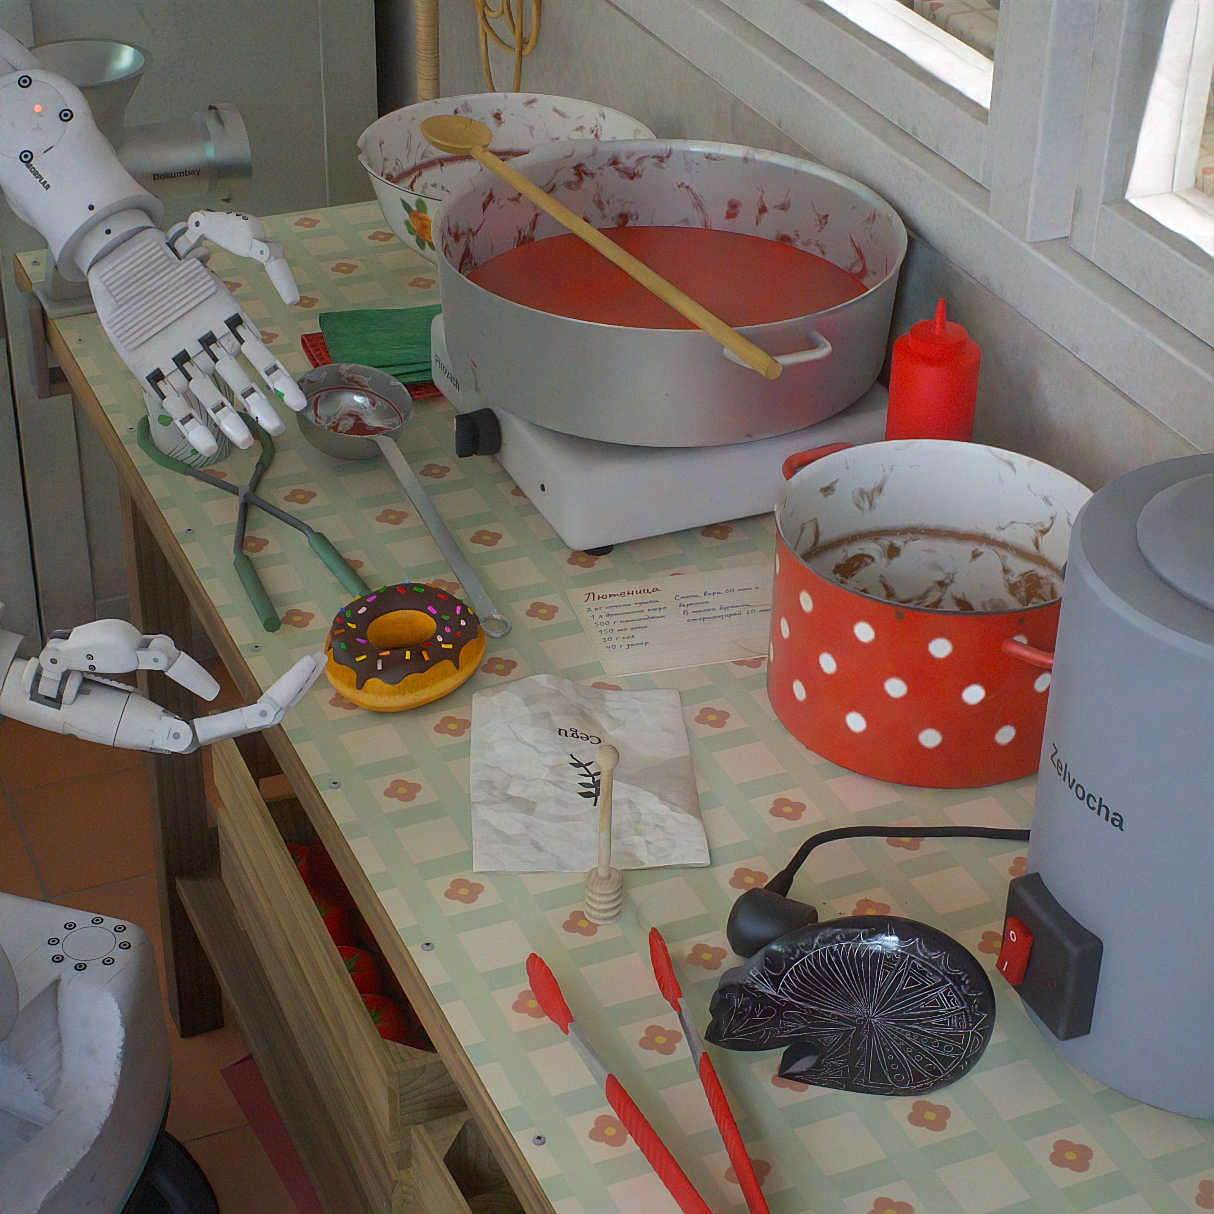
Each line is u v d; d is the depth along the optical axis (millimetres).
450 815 1415
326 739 1476
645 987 1293
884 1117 1215
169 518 1692
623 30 2136
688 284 1770
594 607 1604
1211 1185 1181
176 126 1936
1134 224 1535
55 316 1947
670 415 1595
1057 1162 1192
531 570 1643
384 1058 1830
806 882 1370
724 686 1532
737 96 1962
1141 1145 1202
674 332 1557
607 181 1833
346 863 1393
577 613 1598
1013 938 1211
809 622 1429
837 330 1606
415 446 1785
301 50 2614
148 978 1961
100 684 1274
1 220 2567
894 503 1560
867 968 1185
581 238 1669
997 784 1451
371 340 1888
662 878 1370
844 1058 1215
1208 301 1478
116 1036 1899
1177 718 1093
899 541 1576
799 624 1439
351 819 1410
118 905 2600
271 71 2612
